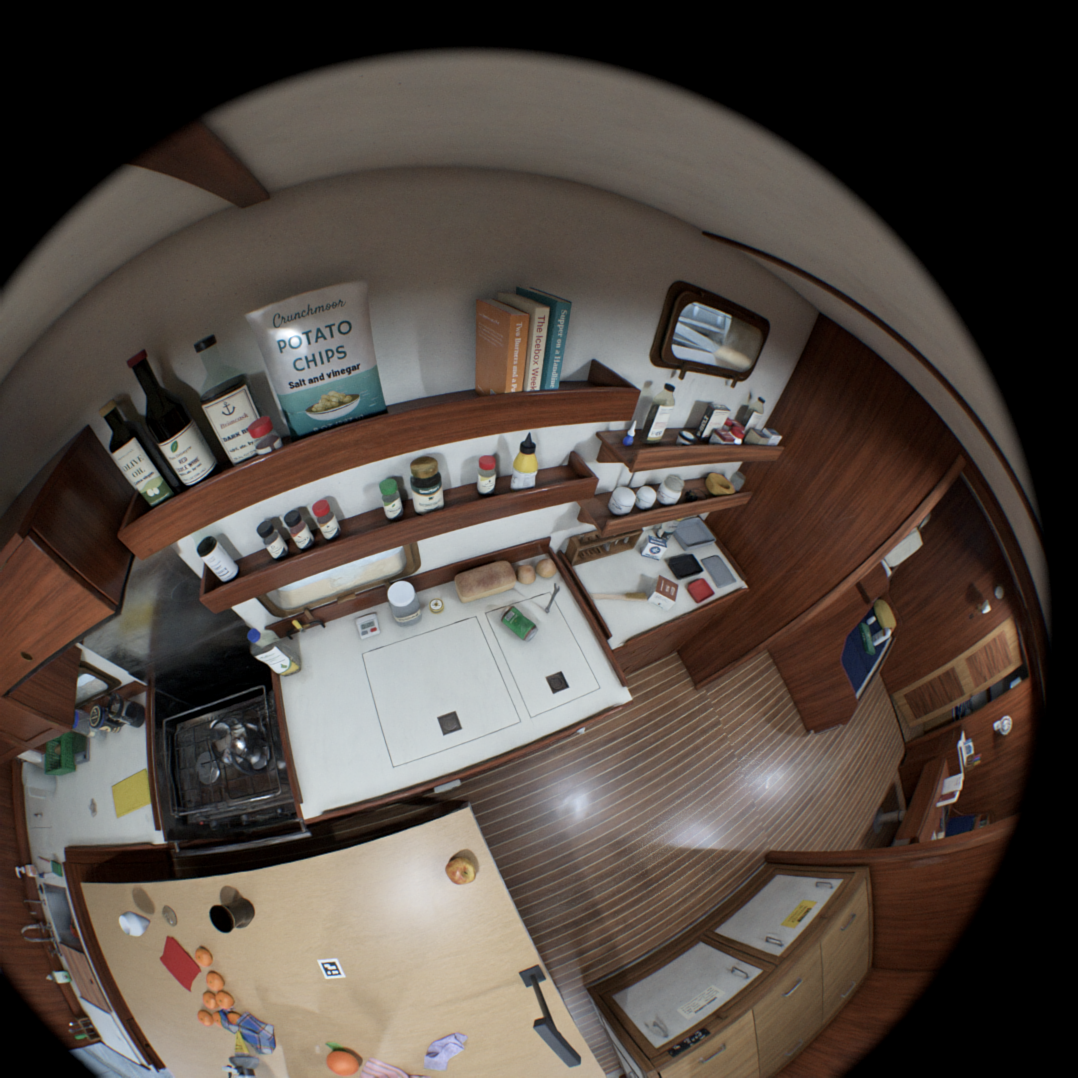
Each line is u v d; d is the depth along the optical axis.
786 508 1.002
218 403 0.372
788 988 0.433
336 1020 0.524
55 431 0.233
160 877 1.174
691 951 1.038
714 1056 0.336
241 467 0.422
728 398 0.784
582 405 0.546
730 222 0.156
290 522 0.672
